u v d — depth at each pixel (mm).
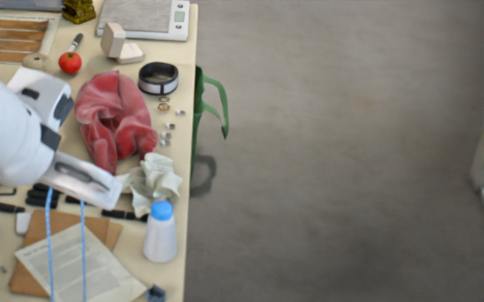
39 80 905
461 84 3390
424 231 2582
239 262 2459
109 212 1562
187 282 2381
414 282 2378
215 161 2907
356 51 3622
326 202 2715
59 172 894
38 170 868
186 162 1720
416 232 2578
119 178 1617
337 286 2369
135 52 2081
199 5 3977
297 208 2687
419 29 3819
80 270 1418
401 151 2971
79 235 1501
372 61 3548
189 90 1966
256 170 2865
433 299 2313
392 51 3629
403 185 2795
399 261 2460
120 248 1486
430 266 2437
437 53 3620
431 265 2441
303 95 3299
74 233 1505
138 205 1586
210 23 3819
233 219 2635
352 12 3956
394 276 2402
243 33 3743
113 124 1809
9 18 2255
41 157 860
